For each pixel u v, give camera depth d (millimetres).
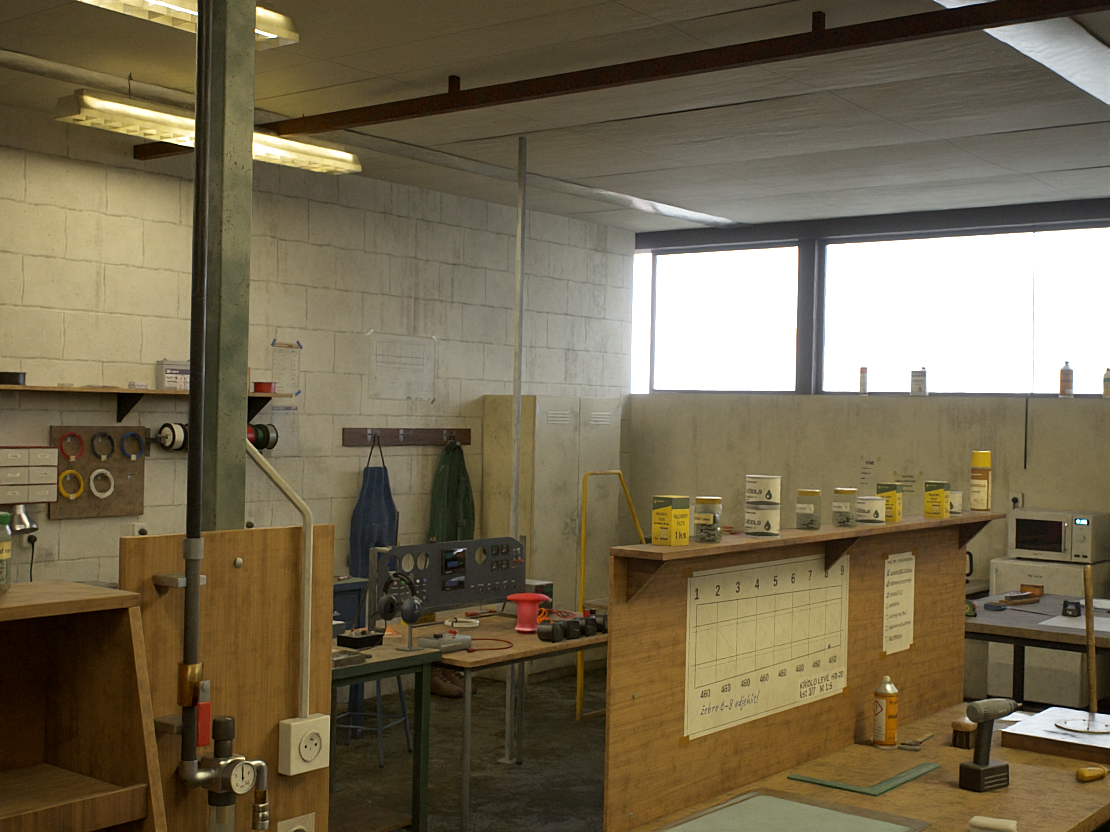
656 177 8252
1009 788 3558
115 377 7154
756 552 3553
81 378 7000
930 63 5445
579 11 4887
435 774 6852
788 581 3686
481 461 9393
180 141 6196
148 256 7295
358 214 8462
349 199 8401
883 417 9453
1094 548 8146
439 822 6058
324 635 2296
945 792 3506
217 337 2142
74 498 6904
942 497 4201
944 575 4497
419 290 8891
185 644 2005
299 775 2259
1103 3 4186
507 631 6283
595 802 6424
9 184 6674
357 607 7529
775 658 3640
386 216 8647
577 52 5419
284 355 8027
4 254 6661
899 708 4249
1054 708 4334
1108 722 4149
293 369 8082
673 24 5021
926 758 3854
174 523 7457
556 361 10009
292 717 2245
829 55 5340
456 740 7565
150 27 5162
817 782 3552
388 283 8673
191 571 2003
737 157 7547
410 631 5520
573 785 6708
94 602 1819
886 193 8589
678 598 3274
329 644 2305
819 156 7472
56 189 6870
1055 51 5218
